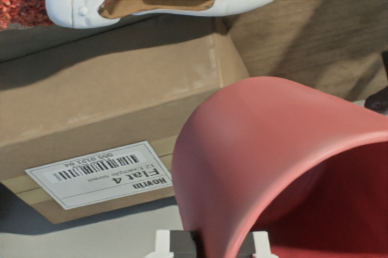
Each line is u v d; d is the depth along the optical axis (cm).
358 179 35.1
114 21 48.0
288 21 58.6
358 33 60.5
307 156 25.6
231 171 28.0
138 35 56.2
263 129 28.7
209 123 31.9
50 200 62.8
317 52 62.1
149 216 68.5
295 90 31.6
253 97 31.6
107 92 54.6
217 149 29.9
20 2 51.7
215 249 26.8
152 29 56.0
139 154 57.9
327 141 25.9
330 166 36.7
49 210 64.2
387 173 33.1
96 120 53.9
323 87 66.3
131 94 53.8
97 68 55.9
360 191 35.0
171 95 52.6
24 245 70.4
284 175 25.5
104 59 56.1
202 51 53.6
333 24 59.3
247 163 27.5
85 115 54.2
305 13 58.0
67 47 57.9
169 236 29.1
